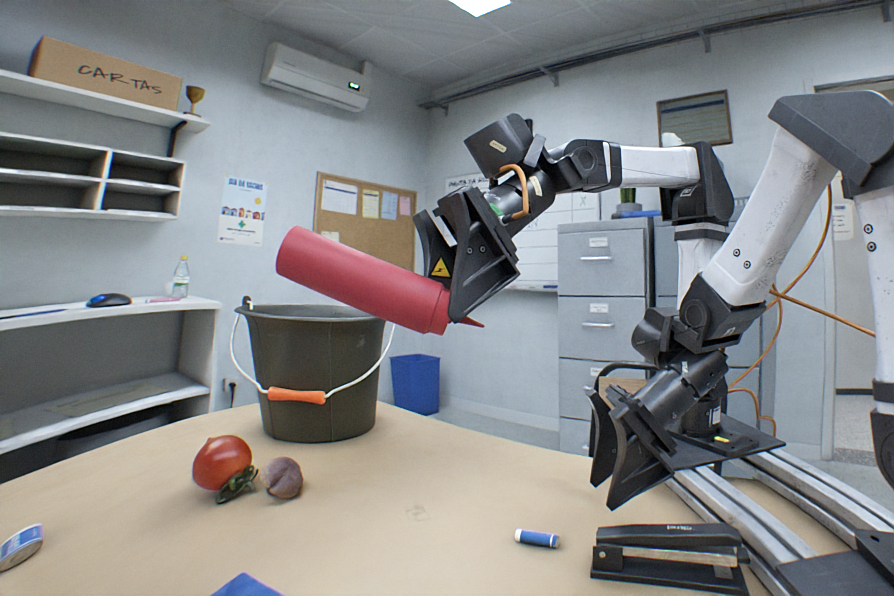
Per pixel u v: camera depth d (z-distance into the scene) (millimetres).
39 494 557
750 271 420
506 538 428
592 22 2869
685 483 506
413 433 767
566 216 2985
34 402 1656
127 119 1908
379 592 341
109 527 465
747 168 2435
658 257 1938
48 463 1684
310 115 2848
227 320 2213
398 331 3352
